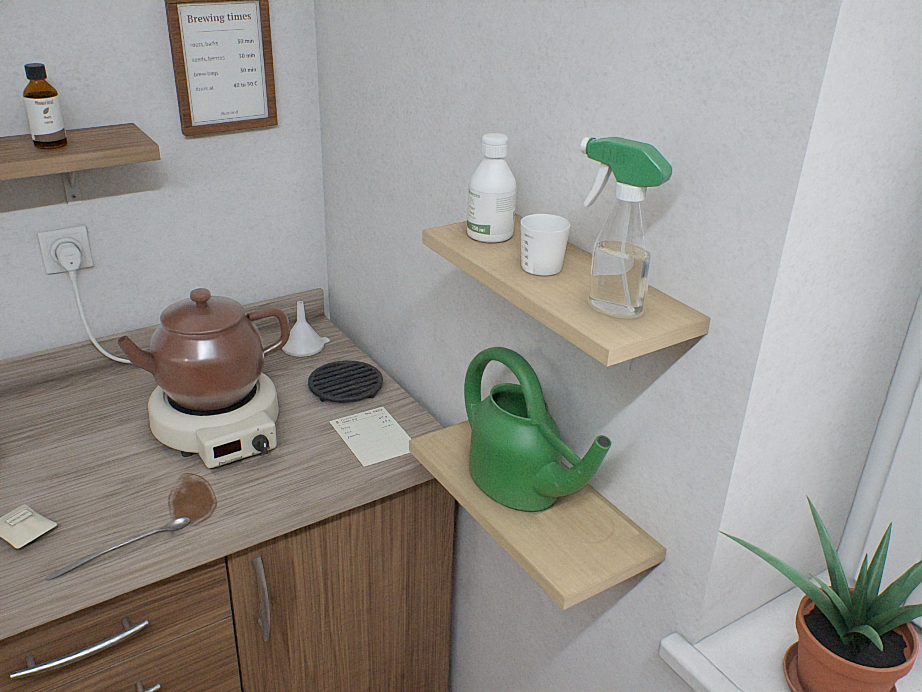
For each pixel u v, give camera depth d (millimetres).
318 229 1845
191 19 1519
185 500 1354
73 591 1190
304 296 1860
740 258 925
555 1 1072
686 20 910
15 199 1502
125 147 1425
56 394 1604
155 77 1540
